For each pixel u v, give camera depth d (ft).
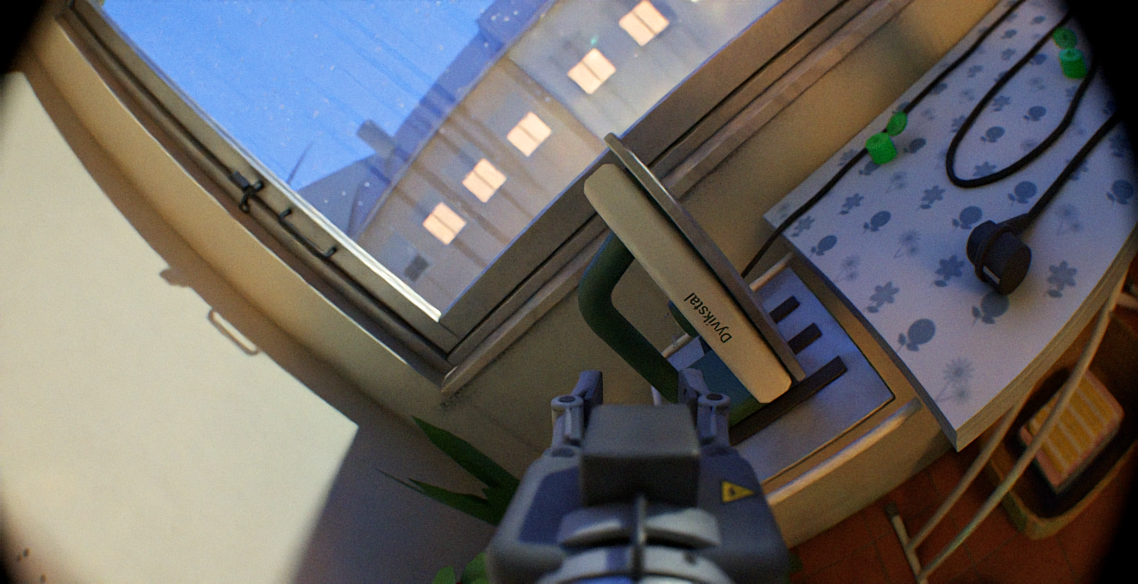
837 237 1.072
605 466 0.341
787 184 1.524
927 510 2.213
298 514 1.567
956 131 0.820
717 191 1.576
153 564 0.924
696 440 0.353
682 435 0.360
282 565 1.357
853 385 0.867
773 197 1.561
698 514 0.330
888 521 2.447
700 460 0.329
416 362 2.212
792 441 0.921
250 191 1.746
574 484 0.417
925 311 0.700
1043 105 0.520
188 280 1.737
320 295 1.967
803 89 1.279
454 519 2.193
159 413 1.290
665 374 1.143
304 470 1.728
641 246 0.898
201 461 1.346
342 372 2.227
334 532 1.643
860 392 0.839
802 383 0.995
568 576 0.285
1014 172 0.589
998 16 0.742
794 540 2.953
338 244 1.964
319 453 1.846
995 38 0.744
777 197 1.559
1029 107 0.570
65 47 1.045
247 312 1.962
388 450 2.176
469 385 2.194
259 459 1.579
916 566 1.962
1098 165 0.338
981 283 0.595
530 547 0.324
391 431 2.272
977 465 1.594
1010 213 0.575
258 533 1.367
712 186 1.567
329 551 1.563
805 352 1.060
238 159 1.722
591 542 0.324
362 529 1.760
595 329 1.083
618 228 0.912
